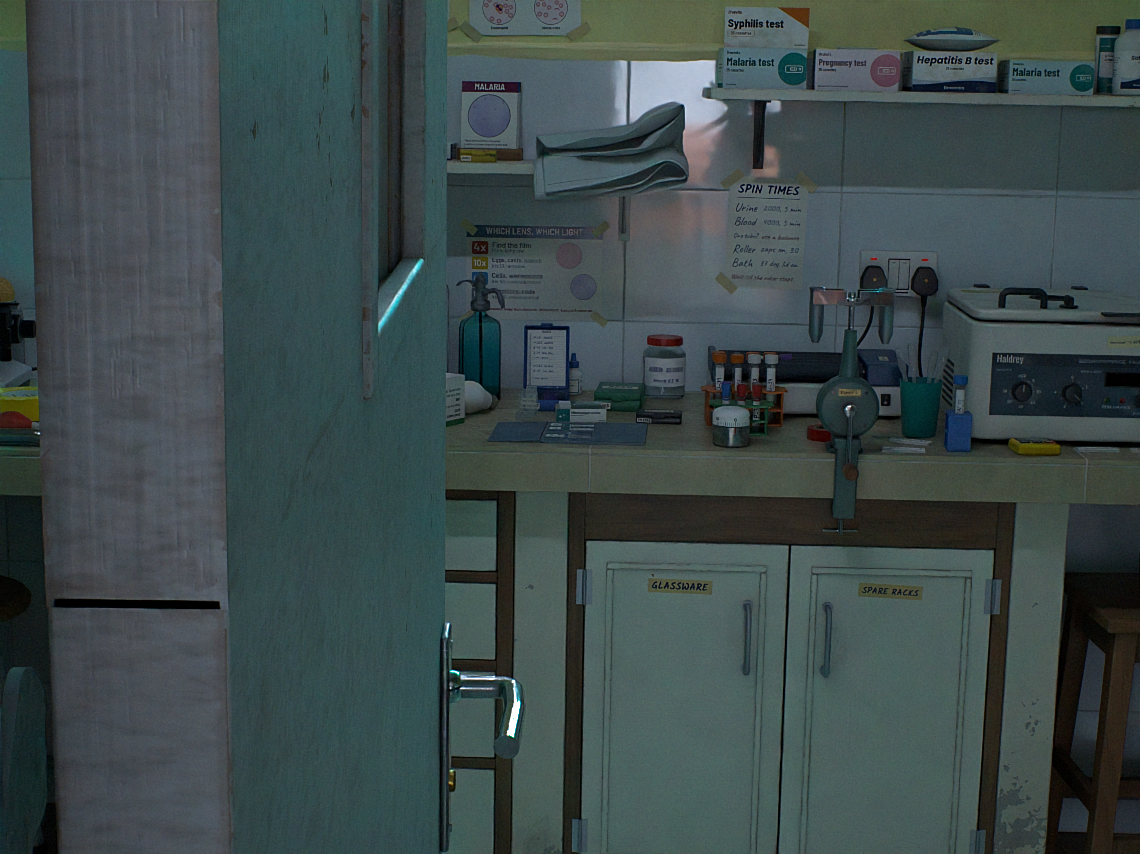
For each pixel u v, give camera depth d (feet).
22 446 9.819
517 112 11.462
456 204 11.703
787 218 11.642
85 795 1.360
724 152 11.586
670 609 10.332
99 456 1.314
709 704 10.423
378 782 2.703
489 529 10.285
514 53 11.518
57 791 1.360
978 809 10.517
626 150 10.891
